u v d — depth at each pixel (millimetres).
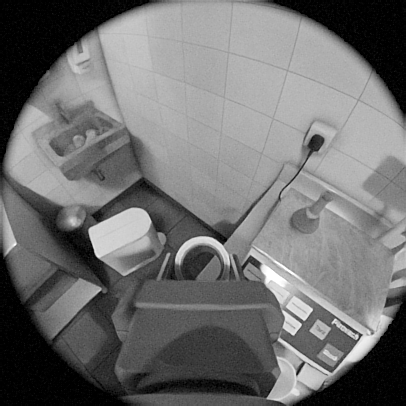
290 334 388
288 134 591
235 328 101
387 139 406
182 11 505
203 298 119
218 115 725
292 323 390
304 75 445
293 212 493
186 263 207
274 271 428
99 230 1084
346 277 398
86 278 976
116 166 1471
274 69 483
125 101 1096
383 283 388
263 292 125
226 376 72
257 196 894
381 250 437
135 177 1713
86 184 1331
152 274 1356
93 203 1479
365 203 558
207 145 886
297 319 392
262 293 124
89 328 1123
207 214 1399
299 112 521
